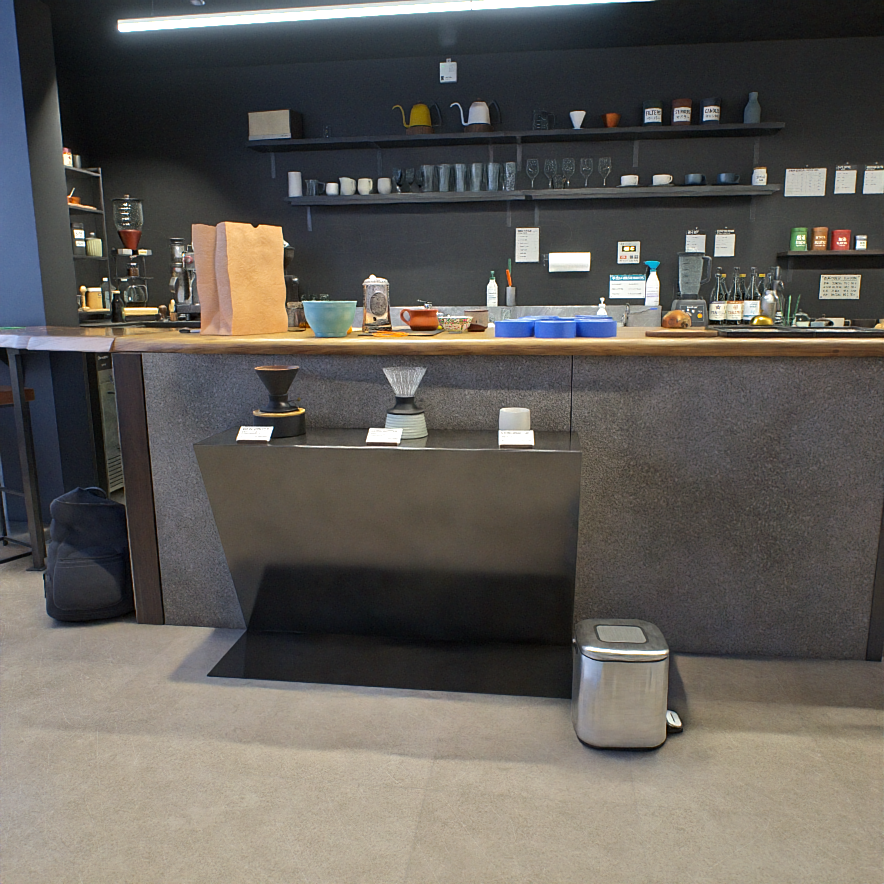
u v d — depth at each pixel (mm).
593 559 2259
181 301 4369
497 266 4398
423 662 2222
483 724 1906
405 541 2151
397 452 1979
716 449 2148
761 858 1440
